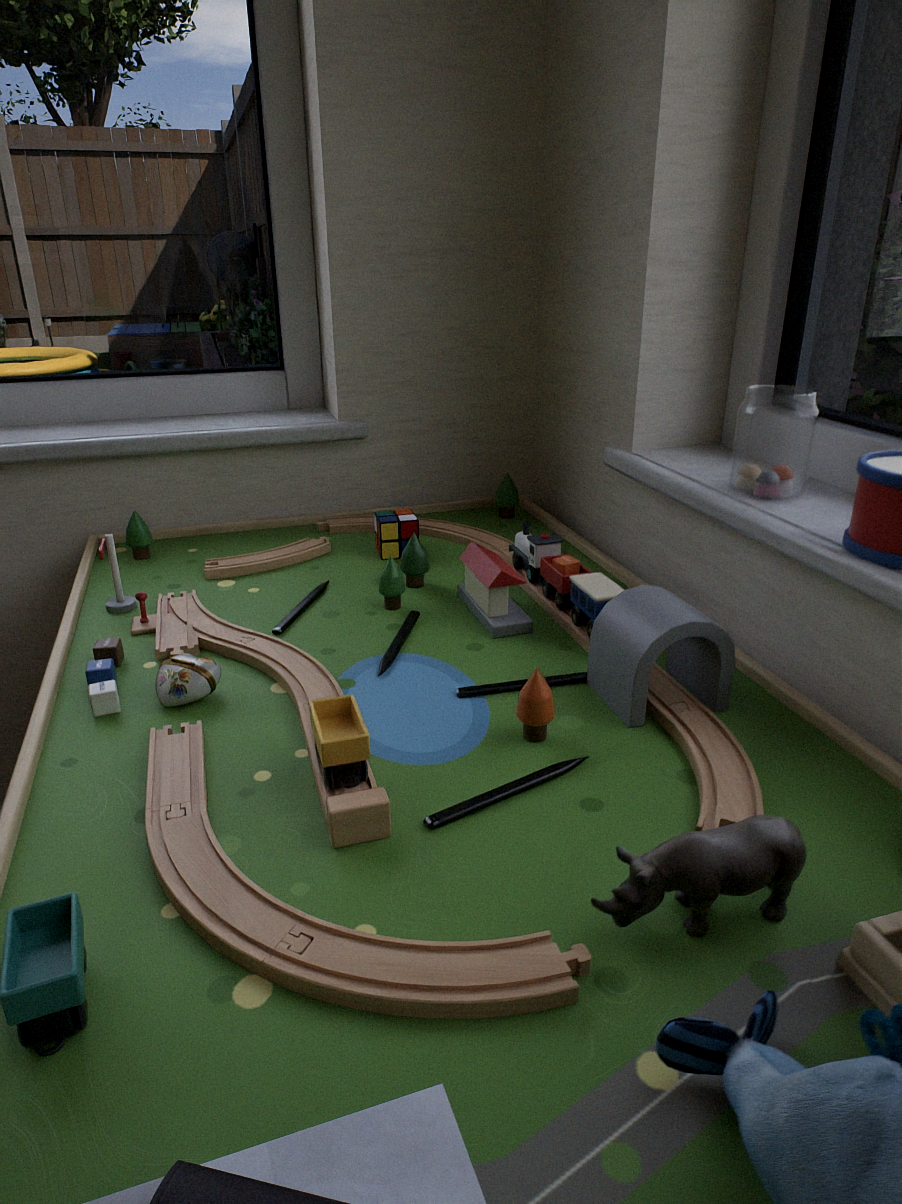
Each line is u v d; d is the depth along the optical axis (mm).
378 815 533
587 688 725
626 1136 359
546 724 646
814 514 735
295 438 1125
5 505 1068
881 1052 302
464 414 1203
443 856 526
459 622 855
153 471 1106
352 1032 408
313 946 444
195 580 970
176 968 446
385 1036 406
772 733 655
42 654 1156
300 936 451
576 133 1003
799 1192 290
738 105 851
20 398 1133
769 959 448
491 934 466
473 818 561
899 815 524
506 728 665
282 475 1159
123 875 512
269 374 1217
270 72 1074
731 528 771
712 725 646
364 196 1053
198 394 1198
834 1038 403
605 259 973
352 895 495
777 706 694
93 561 1028
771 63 836
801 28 792
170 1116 369
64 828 555
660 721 669
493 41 1029
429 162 1061
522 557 936
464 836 544
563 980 426
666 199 866
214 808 573
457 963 433
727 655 666
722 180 876
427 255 1104
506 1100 375
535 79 1060
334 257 1071
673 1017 415
